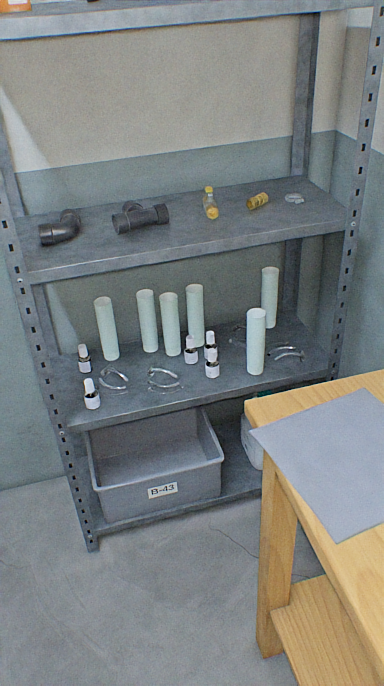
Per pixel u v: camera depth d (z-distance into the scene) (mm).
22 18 867
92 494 1754
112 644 1465
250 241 1212
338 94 1422
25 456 1849
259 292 1718
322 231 1248
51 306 1551
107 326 1515
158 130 1352
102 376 1534
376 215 1364
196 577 1609
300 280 1734
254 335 1418
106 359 1594
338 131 1462
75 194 1388
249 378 1493
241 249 1611
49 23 880
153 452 1882
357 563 702
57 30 889
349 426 899
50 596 1585
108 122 1310
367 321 1511
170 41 1246
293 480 815
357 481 807
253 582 1587
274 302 1625
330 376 1528
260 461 1768
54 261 1147
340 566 700
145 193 1435
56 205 1391
